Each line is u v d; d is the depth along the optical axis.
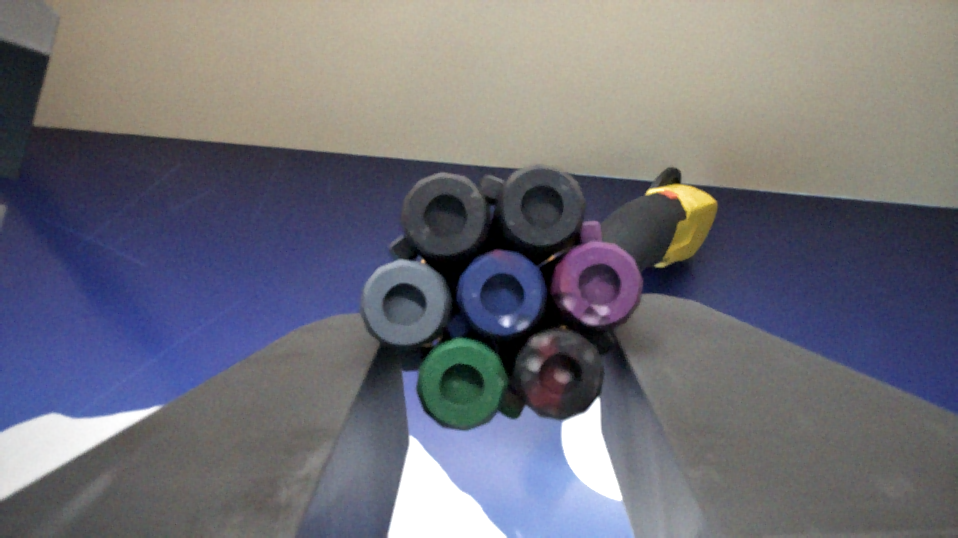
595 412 0.492
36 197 0.688
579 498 0.452
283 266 0.605
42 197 0.688
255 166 0.697
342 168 0.686
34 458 0.498
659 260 0.475
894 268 0.558
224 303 0.581
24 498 0.065
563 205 0.086
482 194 0.087
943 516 0.053
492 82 0.595
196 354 0.549
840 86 0.531
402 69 0.604
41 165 0.722
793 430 0.067
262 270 0.603
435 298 0.084
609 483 0.457
